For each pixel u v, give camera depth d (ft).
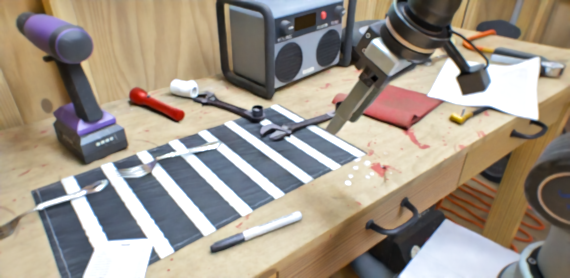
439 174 2.495
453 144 2.328
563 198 1.119
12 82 2.733
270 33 2.610
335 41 3.242
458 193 6.520
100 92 3.122
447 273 2.078
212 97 2.854
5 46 2.626
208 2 3.368
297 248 1.640
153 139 2.421
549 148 1.223
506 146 3.067
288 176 2.062
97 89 3.098
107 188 2.000
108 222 1.787
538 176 1.150
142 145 2.362
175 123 2.597
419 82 3.130
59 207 1.882
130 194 1.955
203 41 3.490
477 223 5.862
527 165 4.099
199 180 2.043
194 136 2.441
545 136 3.874
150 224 1.769
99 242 1.680
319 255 1.976
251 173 2.089
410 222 2.164
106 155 2.254
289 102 2.855
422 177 2.113
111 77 3.125
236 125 2.558
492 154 2.948
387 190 1.963
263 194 1.935
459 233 2.323
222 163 2.175
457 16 5.851
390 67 1.326
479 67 1.270
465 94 1.310
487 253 2.194
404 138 2.393
